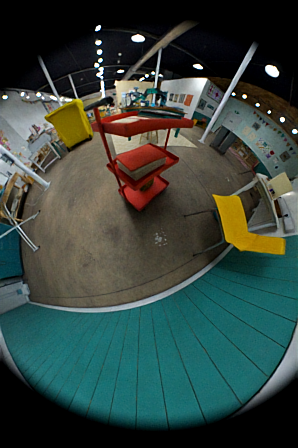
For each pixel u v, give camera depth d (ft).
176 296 1.897
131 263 2.485
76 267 2.084
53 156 3.043
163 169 1.586
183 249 2.787
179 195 3.215
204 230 3.041
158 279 2.470
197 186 3.475
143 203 2.598
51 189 2.445
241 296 0.717
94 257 2.329
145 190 2.706
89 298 1.853
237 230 1.586
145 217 2.857
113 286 2.202
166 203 3.064
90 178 2.924
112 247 2.508
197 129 6.961
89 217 2.587
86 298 1.816
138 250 2.604
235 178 4.532
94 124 0.397
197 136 5.625
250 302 0.453
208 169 3.994
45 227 2.003
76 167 2.982
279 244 0.458
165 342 0.502
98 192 2.832
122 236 2.630
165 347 0.392
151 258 2.601
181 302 1.563
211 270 2.305
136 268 2.470
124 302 2.096
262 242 0.901
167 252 2.703
